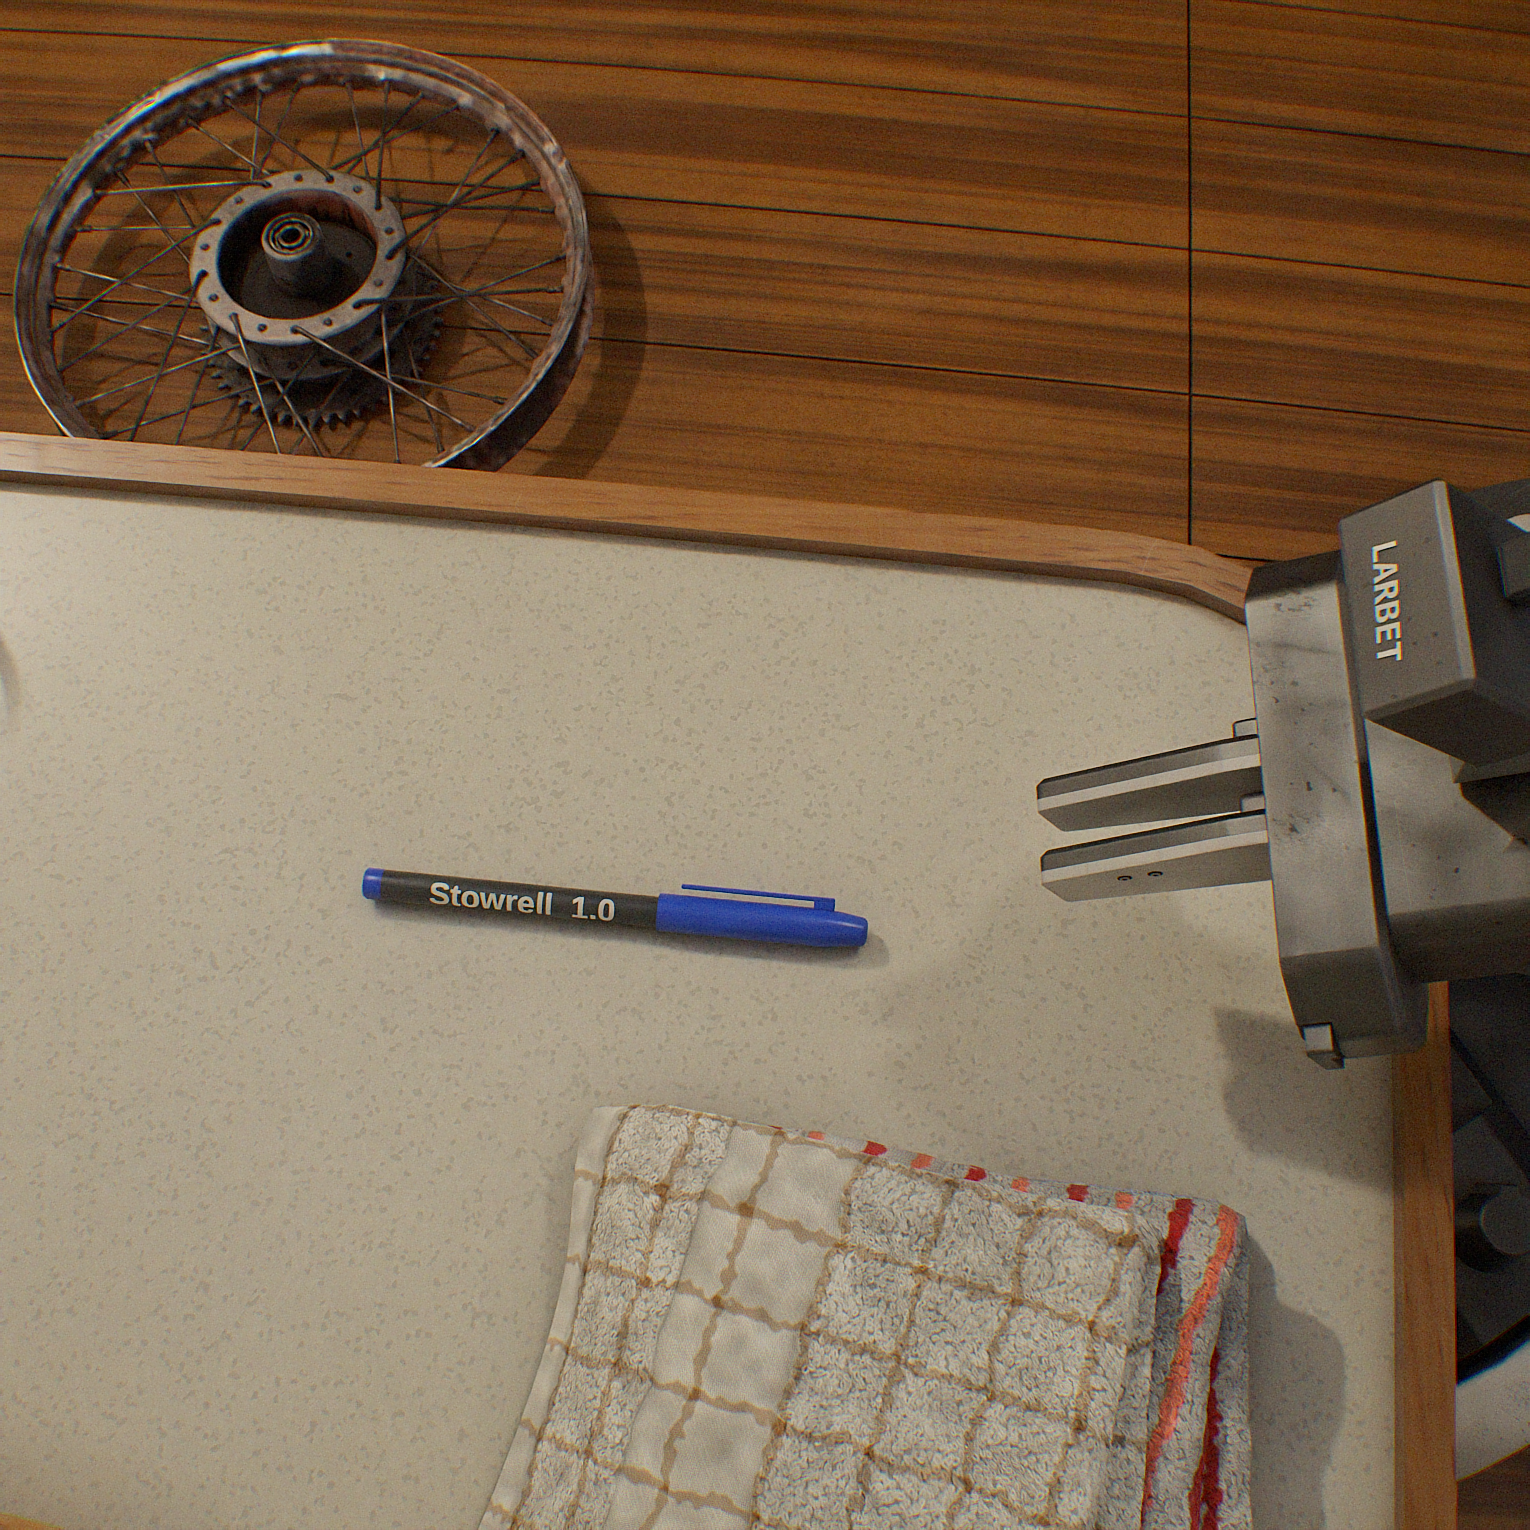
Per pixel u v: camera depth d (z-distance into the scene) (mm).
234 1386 469
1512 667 316
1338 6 1619
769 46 1594
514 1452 458
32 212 1527
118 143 1450
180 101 1467
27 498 570
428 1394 469
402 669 548
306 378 1397
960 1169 462
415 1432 465
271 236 1364
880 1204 441
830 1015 508
